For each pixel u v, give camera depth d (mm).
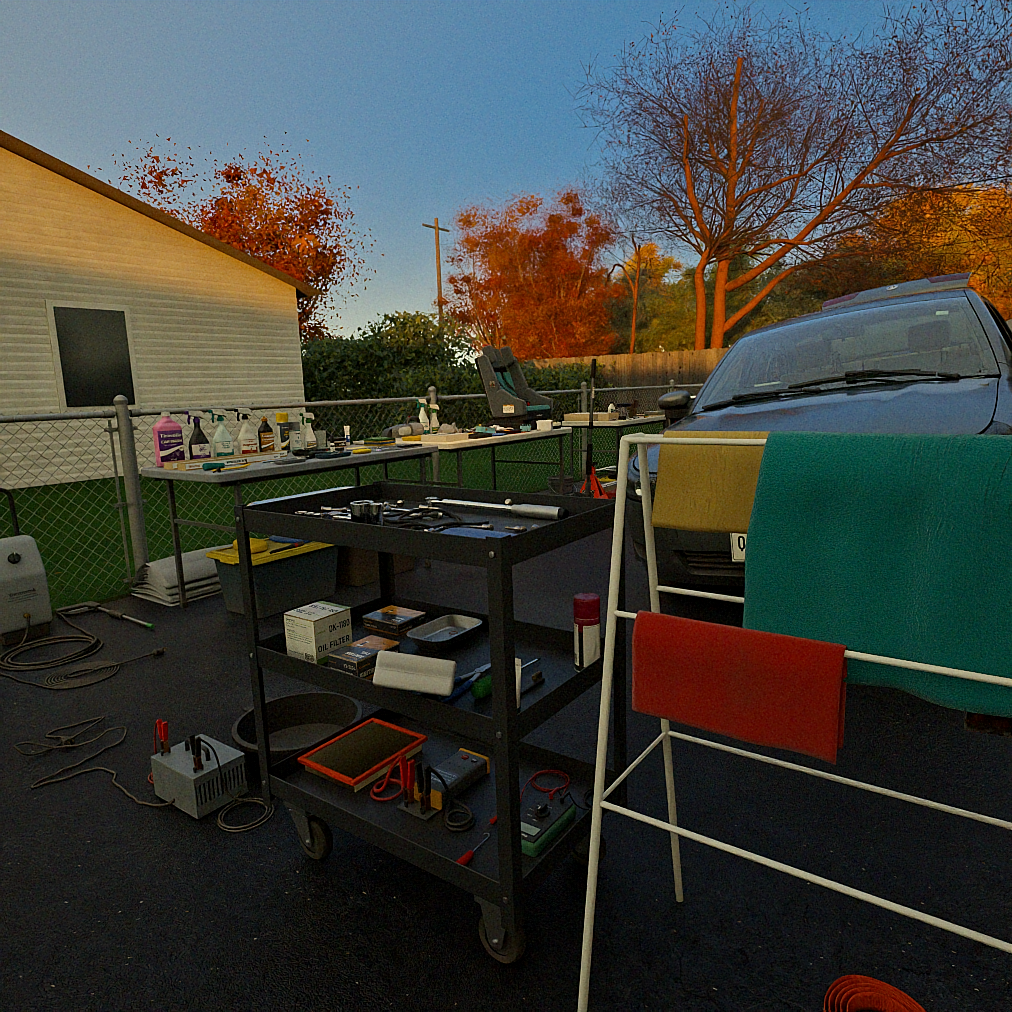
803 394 3880
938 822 1696
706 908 1445
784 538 961
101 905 1512
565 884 1528
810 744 945
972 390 3107
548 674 1463
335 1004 1248
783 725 961
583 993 1117
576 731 2200
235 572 3423
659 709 1066
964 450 834
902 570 892
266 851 1672
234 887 1553
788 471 942
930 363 3730
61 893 1553
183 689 2616
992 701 846
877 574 905
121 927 1447
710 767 1970
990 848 1598
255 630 1585
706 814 1758
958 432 2682
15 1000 1278
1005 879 1499
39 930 1446
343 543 1333
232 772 1868
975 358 3617
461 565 4309
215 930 1430
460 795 1579
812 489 928
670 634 1041
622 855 1616
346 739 1785
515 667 1233
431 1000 1249
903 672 908
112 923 1459
